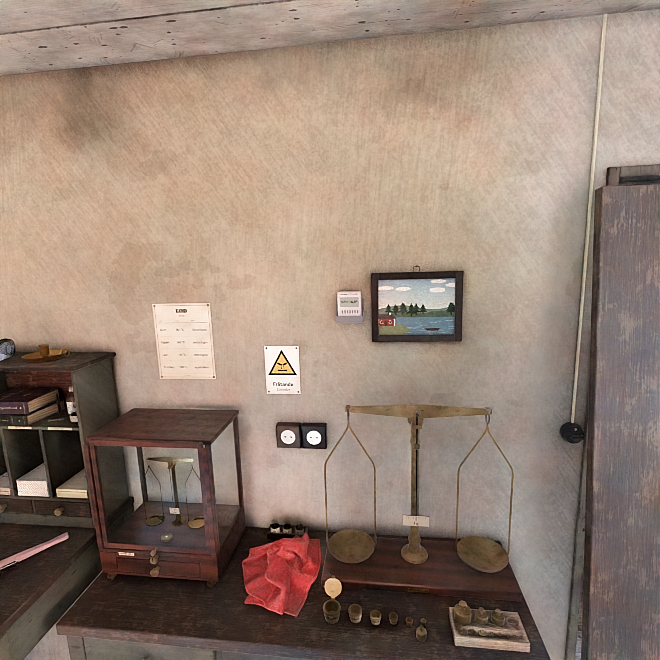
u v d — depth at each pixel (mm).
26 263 1417
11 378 1490
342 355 1332
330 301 1305
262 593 1156
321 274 1293
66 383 1465
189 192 1300
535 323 1237
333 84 1189
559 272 1202
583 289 1193
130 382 1449
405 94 1169
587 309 1211
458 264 1234
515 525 1361
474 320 1258
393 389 1330
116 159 1310
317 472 1419
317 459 1410
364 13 1034
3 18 1009
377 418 1355
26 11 984
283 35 1124
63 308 1430
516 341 1253
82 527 1351
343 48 1168
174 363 1412
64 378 1462
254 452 1436
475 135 1165
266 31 1102
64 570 1189
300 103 1209
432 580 1177
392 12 1034
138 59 1230
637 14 1065
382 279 1251
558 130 1136
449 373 1298
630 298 631
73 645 1124
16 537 1313
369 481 1400
